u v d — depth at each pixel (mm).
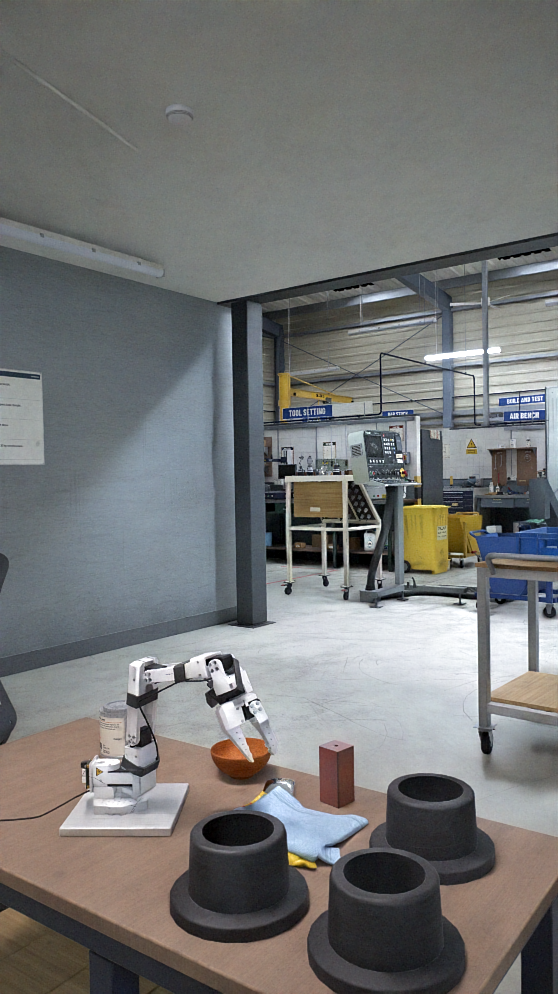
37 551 4883
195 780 1469
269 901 989
